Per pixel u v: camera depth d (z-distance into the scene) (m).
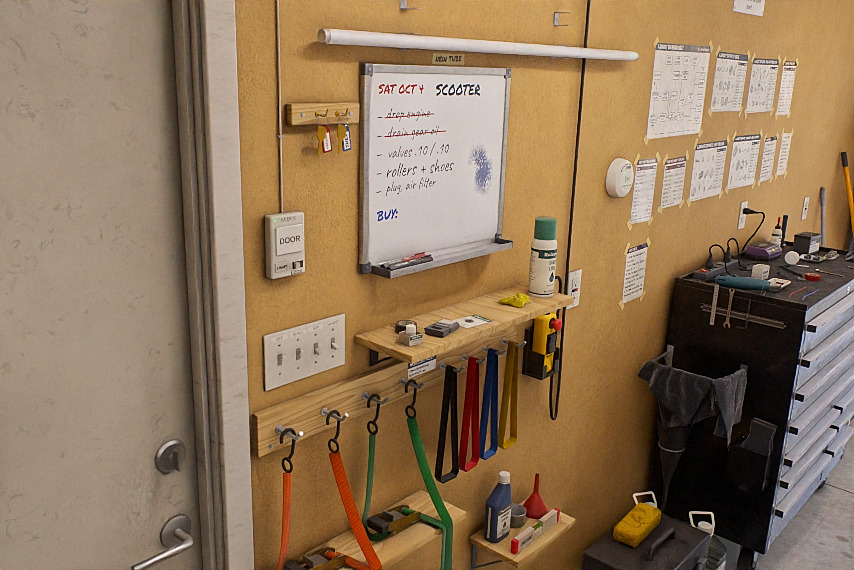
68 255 1.227
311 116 1.443
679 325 2.877
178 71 1.287
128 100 1.248
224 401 1.431
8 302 1.173
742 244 3.374
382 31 1.555
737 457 2.756
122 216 1.280
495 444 2.100
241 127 1.355
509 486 2.162
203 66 1.270
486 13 1.782
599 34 2.161
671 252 2.830
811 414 2.811
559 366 2.359
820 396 2.973
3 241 1.150
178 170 1.339
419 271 1.793
